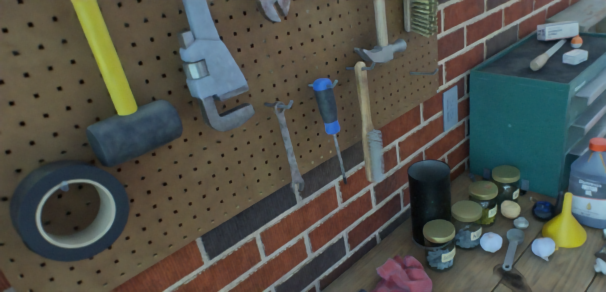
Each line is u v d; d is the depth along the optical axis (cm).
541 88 114.8
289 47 78.9
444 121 126.8
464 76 130.2
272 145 81.6
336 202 101.8
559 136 117.1
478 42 131.2
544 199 126.1
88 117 58.2
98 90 58.2
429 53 110.4
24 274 57.2
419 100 112.2
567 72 119.7
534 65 122.0
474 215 107.0
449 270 106.5
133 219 65.9
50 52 53.4
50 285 59.8
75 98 56.5
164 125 58.1
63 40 56.1
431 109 121.2
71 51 55.0
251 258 87.3
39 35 52.2
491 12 132.5
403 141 115.3
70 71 55.4
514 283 100.6
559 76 117.9
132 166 63.9
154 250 69.6
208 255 79.8
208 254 79.8
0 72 50.4
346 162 100.9
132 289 70.8
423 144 122.6
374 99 99.4
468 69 130.2
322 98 81.2
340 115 92.7
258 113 77.6
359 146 102.8
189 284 78.3
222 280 83.4
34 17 51.5
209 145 72.1
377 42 91.2
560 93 112.0
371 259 112.9
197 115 69.3
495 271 104.5
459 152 138.8
